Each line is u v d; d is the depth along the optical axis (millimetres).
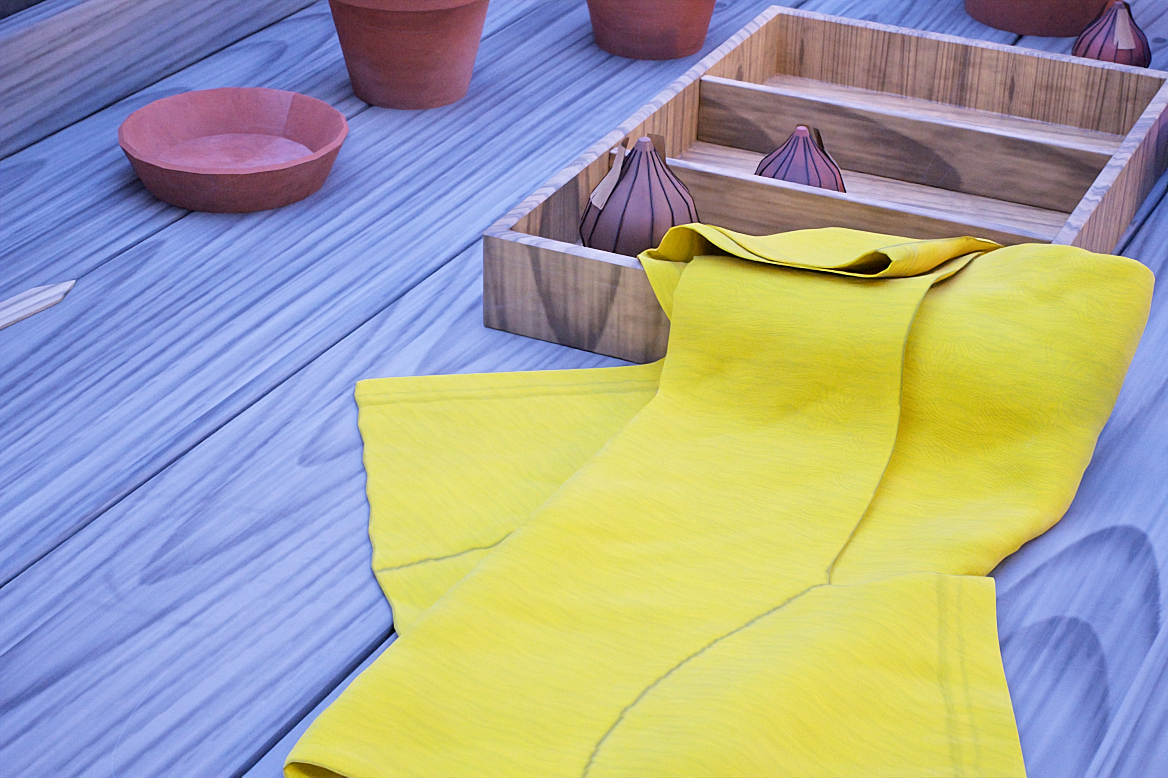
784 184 887
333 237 924
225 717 635
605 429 781
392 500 737
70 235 920
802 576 692
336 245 917
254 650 665
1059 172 935
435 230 932
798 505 730
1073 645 676
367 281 888
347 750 607
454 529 721
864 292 769
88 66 1024
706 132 1000
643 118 942
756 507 729
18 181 968
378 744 612
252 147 992
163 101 993
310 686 649
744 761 604
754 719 617
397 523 724
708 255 829
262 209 946
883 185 964
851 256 838
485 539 716
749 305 782
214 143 995
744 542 710
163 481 749
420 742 616
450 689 636
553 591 679
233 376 815
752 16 1181
